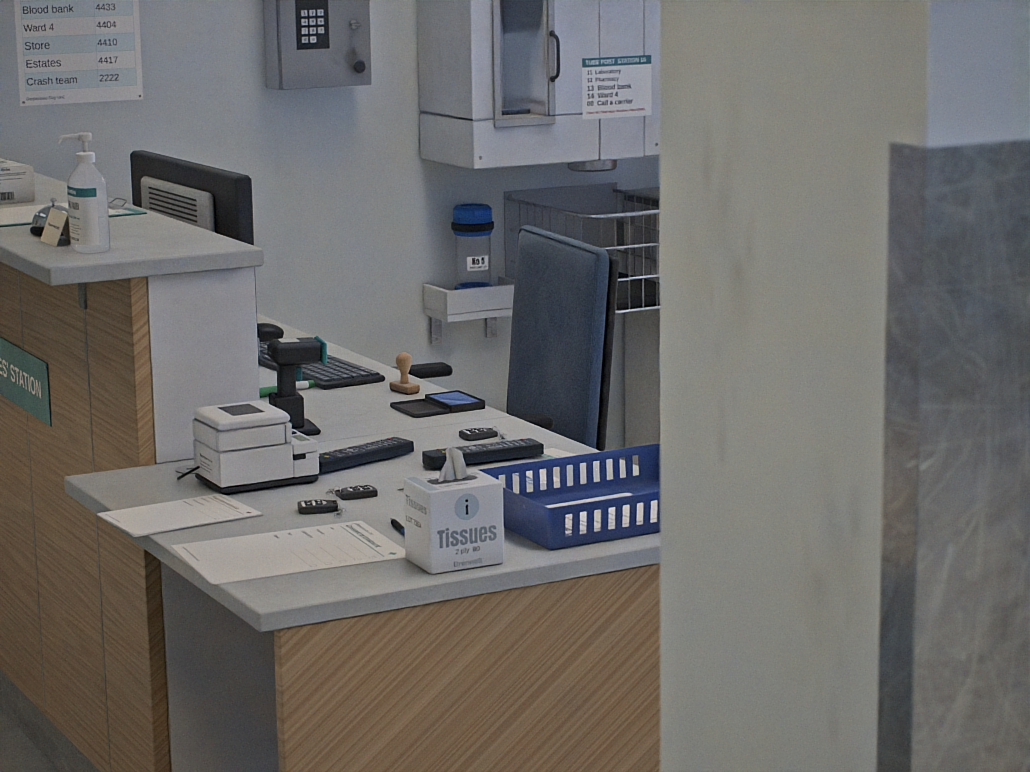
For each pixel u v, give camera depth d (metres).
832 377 1.721
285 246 5.665
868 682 1.725
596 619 3.292
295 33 5.466
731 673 1.895
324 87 5.529
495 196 5.921
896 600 1.680
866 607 1.716
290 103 5.603
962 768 1.712
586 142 5.675
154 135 5.452
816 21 1.688
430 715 3.188
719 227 1.834
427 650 3.166
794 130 1.728
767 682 1.848
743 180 1.796
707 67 1.823
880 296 1.657
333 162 5.686
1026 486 1.691
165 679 3.913
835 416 1.724
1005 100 1.618
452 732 3.210
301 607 3.056
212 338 3.840
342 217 5.725
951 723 1.698
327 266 5.729
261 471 3.641
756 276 1.796
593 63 5.643
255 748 4.013
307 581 3.164
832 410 1.726
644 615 3.331
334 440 3.979
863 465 1.699
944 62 1.586
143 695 3.940
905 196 1.616
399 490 3.632
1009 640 1.711
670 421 1.935
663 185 1.902
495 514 3.212
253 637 3.972
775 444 1.799
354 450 3.798
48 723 4.533
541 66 5.597
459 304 5.769
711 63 1.818
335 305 5.759
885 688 1.704
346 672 3.111
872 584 1.706
